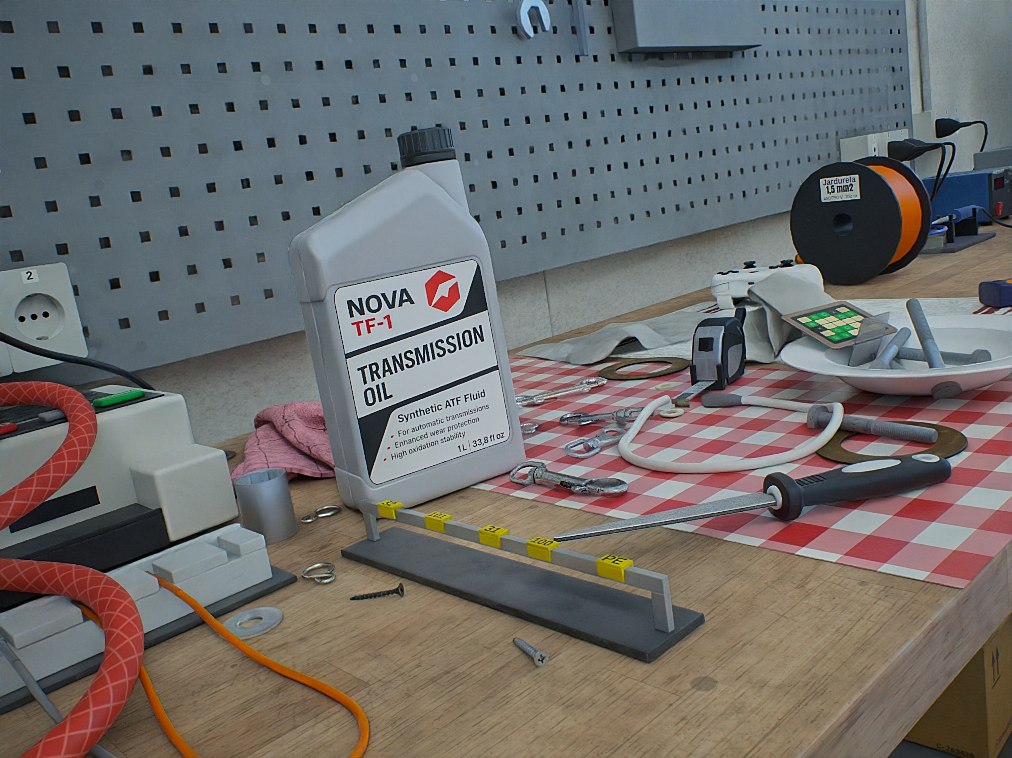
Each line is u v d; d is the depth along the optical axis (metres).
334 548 0.600
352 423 0.623
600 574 0.436
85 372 0.826
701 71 1.442
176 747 0.391
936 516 0.504
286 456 0.774
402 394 0.639
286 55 0.948
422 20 1.065
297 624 0.496
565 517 0.592
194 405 0.974
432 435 0.654
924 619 0.403
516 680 0.405
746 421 0.738
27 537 0.623
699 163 1.450
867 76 1.822
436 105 1.085
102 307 0.833
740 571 0.477
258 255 1.017
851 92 1.932
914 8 2.120
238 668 0.456
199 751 0.388
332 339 0.613
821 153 1.711
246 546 0.544
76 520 0.644
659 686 0.383
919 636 0.392
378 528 0.625
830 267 1.356
